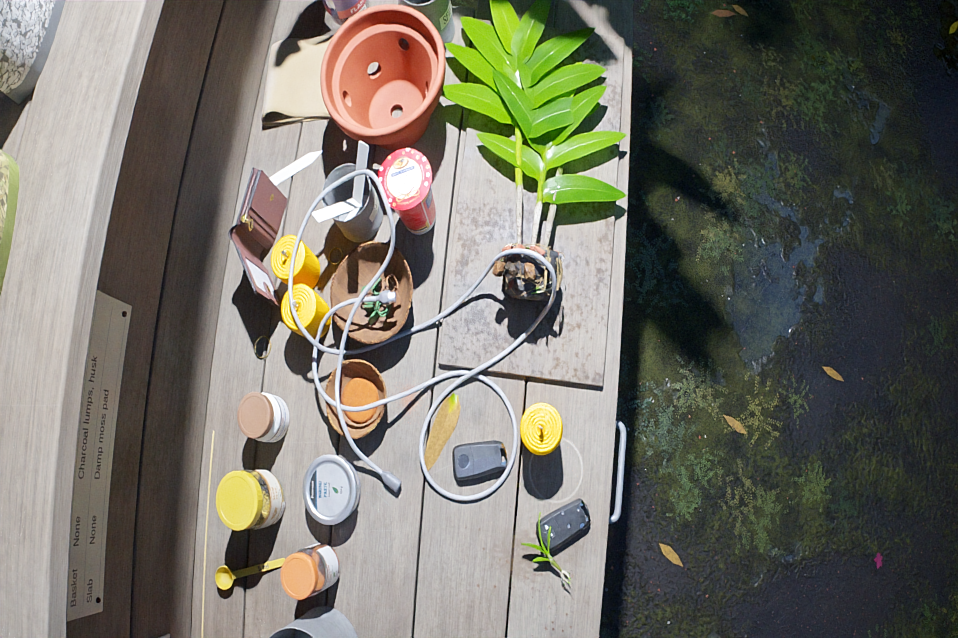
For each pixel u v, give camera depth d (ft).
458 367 2.536
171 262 2.138
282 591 2.455
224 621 2.442
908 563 5.137
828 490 5.227
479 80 2.650
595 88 2.533
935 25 5.760
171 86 1.963
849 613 5.103
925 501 5.196
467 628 2.433
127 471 1.938
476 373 2.525
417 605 2.445
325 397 2.407
